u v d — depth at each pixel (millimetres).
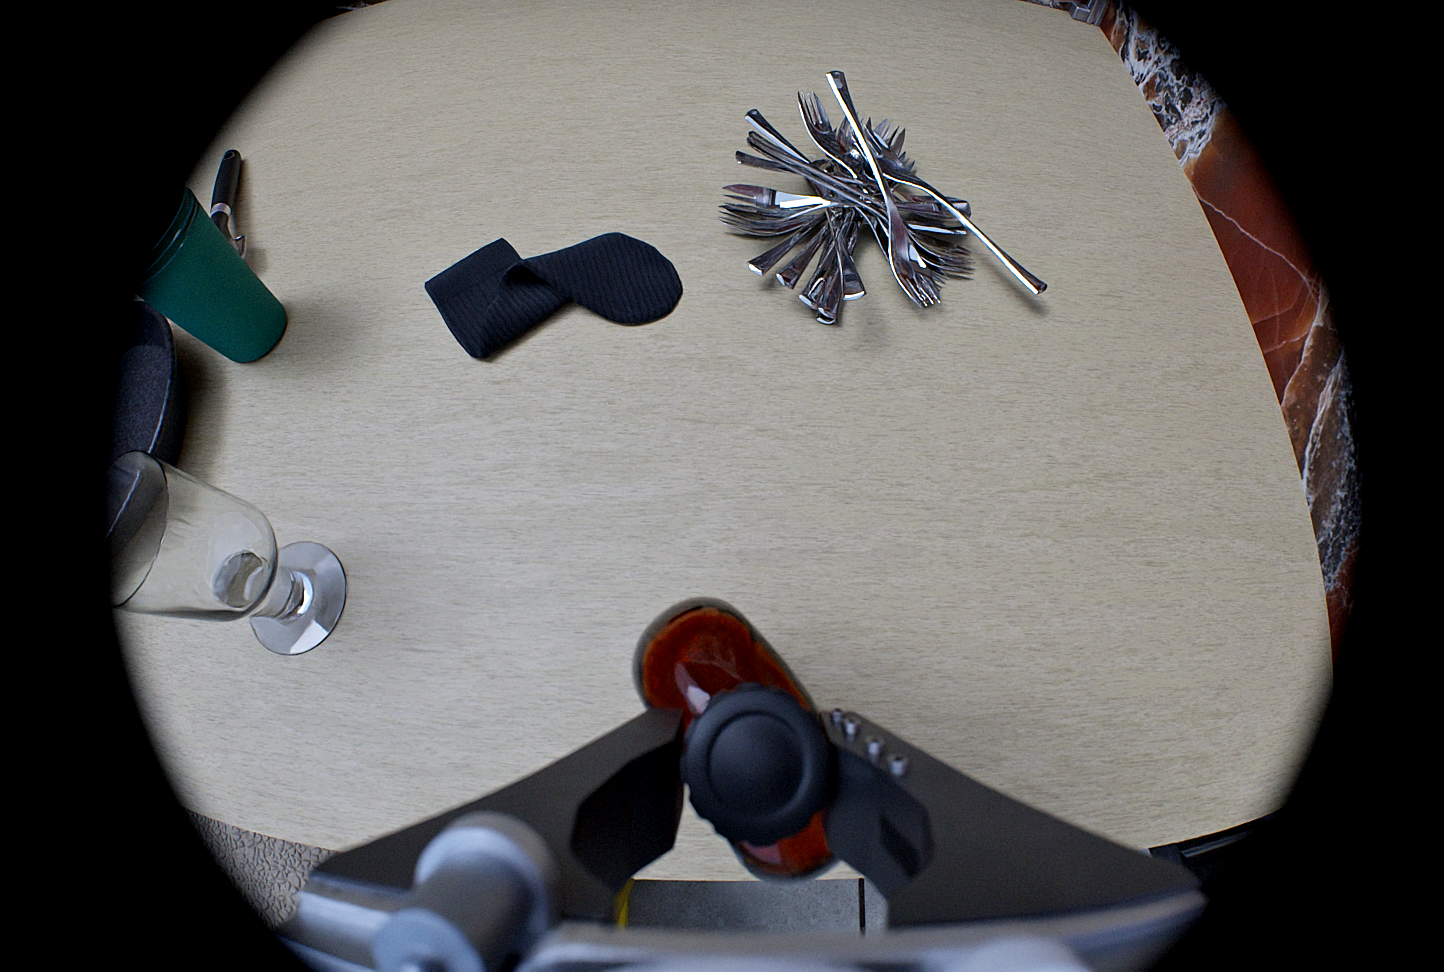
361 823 284
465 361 379
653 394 374
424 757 298
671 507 348
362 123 463
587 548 339
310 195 433
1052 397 380
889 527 347
